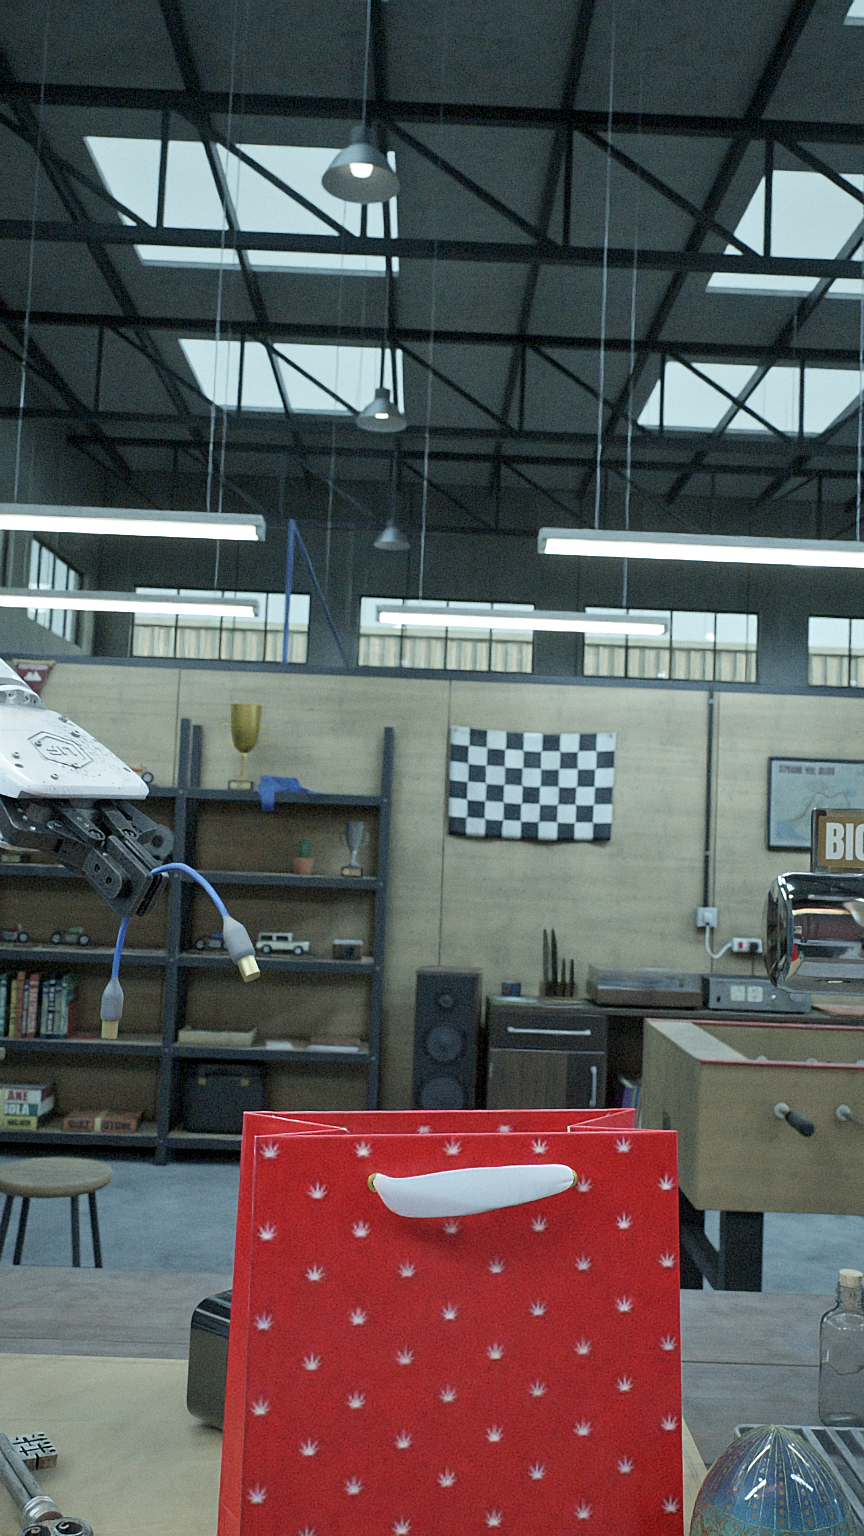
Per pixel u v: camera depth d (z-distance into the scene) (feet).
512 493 62.846
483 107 29.900
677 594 62.634
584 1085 17.640
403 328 44.184
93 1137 17.829
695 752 19.499
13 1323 3.260
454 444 56.596
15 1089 17.971
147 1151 18.574
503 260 29.851
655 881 19.348
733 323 42.656
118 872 2.436
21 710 2.690
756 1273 10.003
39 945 18.741
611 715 19.516
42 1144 18.734
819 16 27.045
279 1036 19.085
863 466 57.323
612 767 19.411
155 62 29.604
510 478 61.394
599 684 19.537
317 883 18.134
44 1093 18.161
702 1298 3.657
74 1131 17.924
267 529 62.503
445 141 32.408
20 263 40.359
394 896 19.263
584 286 40.342
